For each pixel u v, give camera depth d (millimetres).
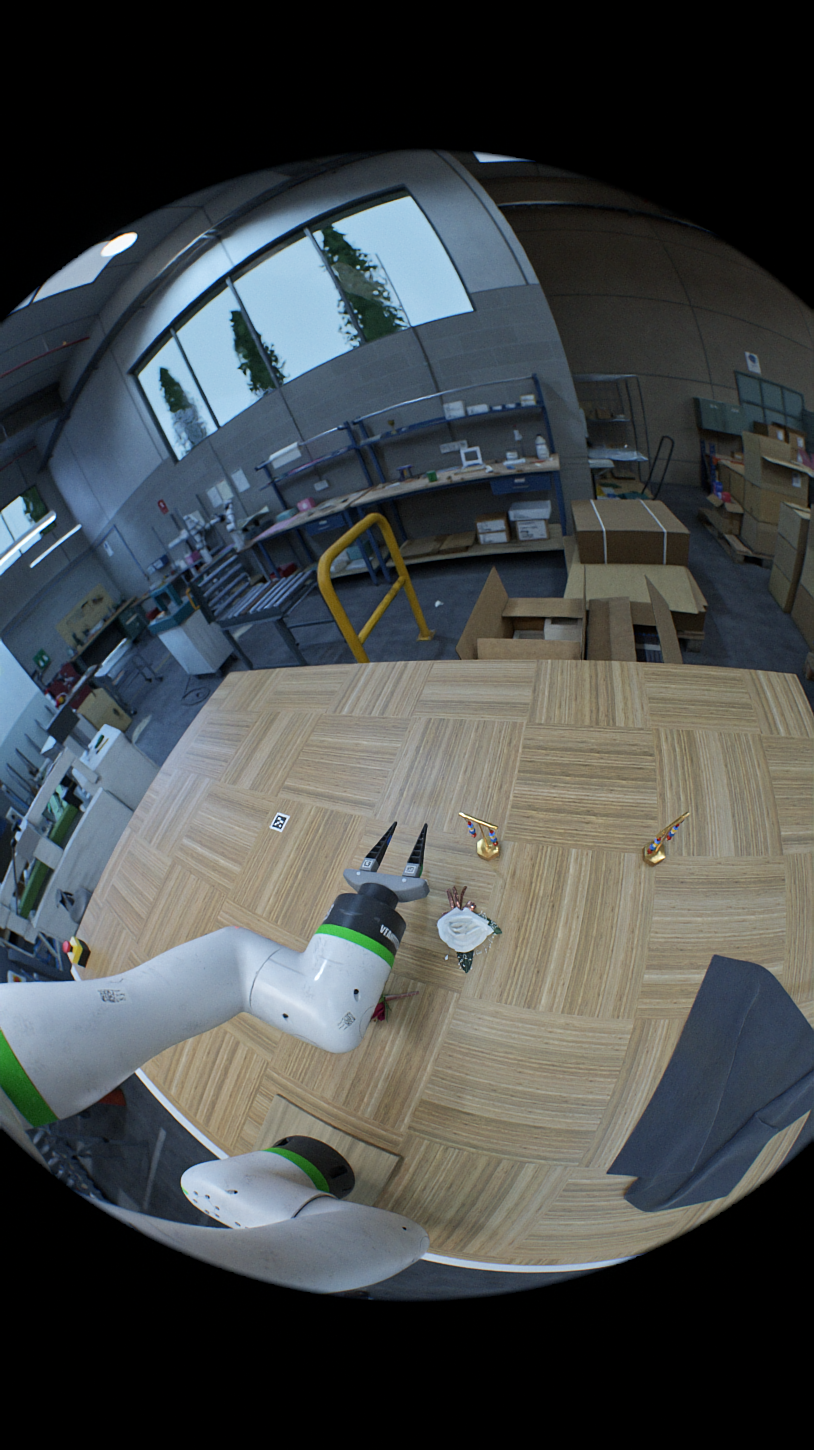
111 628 6099
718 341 1365
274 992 292
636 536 1753
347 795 760
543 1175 178
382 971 346
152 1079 362
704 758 538
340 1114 325
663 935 389
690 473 3435
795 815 382
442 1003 436
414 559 3223
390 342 1927
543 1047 345
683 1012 295
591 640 1164
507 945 470
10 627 3746
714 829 453
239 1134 287
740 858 400
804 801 384
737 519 2042
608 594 1760
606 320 2066
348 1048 271
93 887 1334
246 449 3123
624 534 1777
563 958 428
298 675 1148
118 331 1287
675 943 372
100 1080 91
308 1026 270
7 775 2322
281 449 3078
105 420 2654
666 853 468
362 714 917
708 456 2961
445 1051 380
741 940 319
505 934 483
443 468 2876
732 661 1568
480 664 903
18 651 4022
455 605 2767
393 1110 322
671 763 562
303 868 670
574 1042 335
